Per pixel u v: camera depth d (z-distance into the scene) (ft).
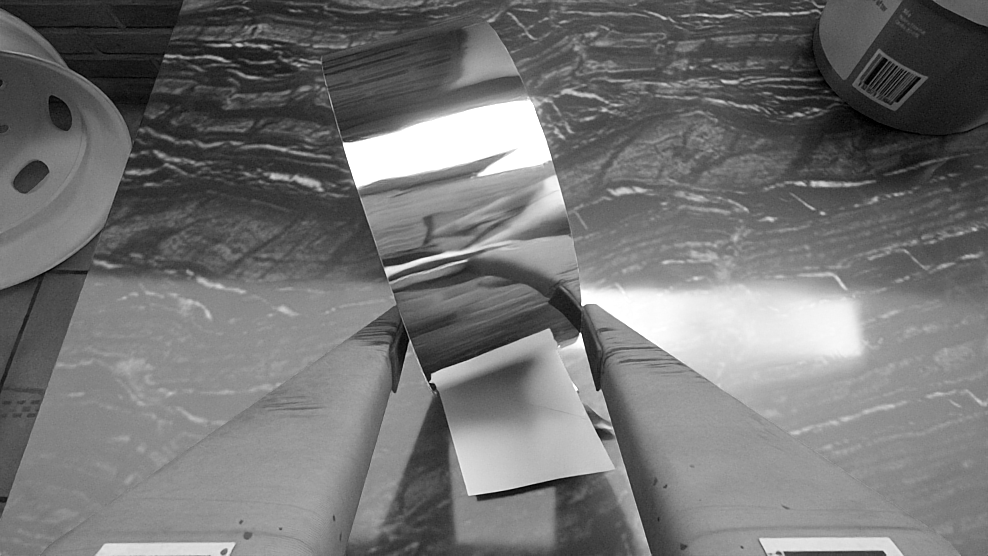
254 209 0.805
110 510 0.287
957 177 0.805
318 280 0.761
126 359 0.722
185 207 0.809
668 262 0.762
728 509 0.284
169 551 0.260
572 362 0.711
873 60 0.775
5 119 3.969
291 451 0.331
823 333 0.719
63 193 4.197
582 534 0.634
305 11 0.954
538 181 0.439
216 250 0.781
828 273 0.751
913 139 0.832
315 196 0.812
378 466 0.666
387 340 0.479
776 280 0.749
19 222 4.130
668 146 0.834
